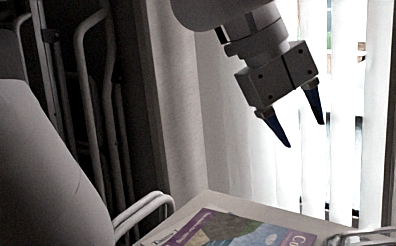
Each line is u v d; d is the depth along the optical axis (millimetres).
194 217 1055
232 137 1353
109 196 1466
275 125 647
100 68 1412
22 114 240
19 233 251
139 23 1237
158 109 1316
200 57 1307
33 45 1201
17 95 241
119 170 1405
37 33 1187
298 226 1001
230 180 1393
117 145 1390
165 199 1201
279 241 945
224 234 984
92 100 1366
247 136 1384
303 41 630
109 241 307
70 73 1392
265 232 978
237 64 1294
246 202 1113
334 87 1107
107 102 1329
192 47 1399
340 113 1144
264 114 634
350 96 1148
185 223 1042
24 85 253
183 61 1373
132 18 1267
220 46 1246
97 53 1397
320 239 951
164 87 1319
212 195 1159
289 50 623
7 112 231
